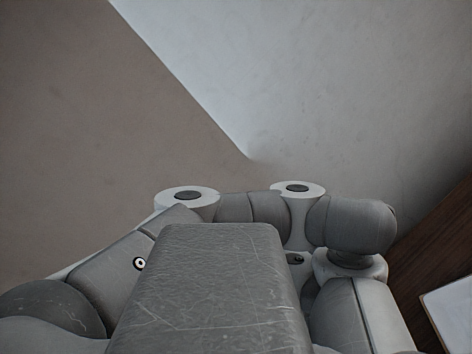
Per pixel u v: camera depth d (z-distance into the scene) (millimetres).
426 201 691
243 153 471
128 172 423
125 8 334
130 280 73
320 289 124
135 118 393
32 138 363
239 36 389
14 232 407
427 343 469
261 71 420
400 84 511
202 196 115
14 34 311
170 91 392
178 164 443
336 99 482
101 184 418
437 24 481
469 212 520
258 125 457
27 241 419
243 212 113
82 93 359
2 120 343
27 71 330
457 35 504
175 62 378
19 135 356
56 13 315
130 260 77
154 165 431
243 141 461
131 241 82
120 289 70
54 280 66
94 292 66
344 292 107
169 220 96
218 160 462
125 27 343
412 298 513
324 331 97
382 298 105
